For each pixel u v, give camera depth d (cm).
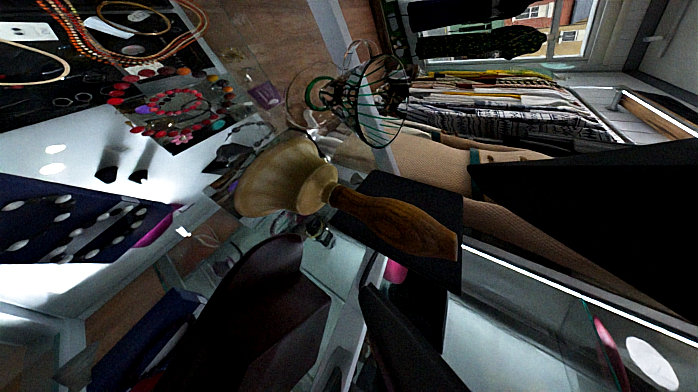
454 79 173.4
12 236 16.9
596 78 204.3
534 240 38.7
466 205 45.3
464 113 125.9
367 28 208.8
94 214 20.6
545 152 87.9
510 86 142.1
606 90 181.0
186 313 26.2
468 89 159.8
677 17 154.5
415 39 290.6
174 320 25.1
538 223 5.1
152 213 24.3
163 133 27.0
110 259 21.3
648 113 127.1
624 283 32.1
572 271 50.3
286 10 115.3
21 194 17.4
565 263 36.9
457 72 186.2
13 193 17.1
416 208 11.0
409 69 248.3
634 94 133.2
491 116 112.2
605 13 182.9
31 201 17.4
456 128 134.6
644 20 177.4
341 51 28.2
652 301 44.1
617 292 46.2
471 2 168.7
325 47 144.8
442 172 57.5
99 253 20.7
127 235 22.1
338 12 26.0
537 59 238.8
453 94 152.0
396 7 264.0
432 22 206.0
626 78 193.4
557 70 233.7
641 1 171.9
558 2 198.6
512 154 59.5
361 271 32.3
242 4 92.7
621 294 45.9
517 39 182.5
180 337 25.5
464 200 46.0
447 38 218.5
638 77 189.5
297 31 121.8
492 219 42.9
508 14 182.2
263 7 102.3
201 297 28.8
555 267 64.2
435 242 9.3
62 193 19.1
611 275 32.6
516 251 84.0
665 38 163.3
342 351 24.6
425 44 227.2
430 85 174.8
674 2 157.5
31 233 17.7
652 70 180.8
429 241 9.3
